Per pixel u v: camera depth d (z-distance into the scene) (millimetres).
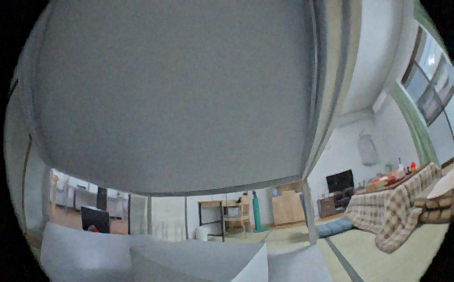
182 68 162
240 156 468
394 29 724
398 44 911
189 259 317
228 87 202
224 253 384
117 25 84
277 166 635
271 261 581
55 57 58
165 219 1649
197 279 207
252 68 173
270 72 180
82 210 822
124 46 111
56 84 95
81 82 125
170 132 298
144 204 1435
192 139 336
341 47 103
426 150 800
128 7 72
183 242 520
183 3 89
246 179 845
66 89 118
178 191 1214
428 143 742
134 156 407
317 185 3067
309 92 217
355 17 61
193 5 93
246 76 185
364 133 2690
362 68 1754
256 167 612
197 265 277
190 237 1910
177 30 115
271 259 610
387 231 462
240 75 183
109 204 3050
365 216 992
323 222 2024
